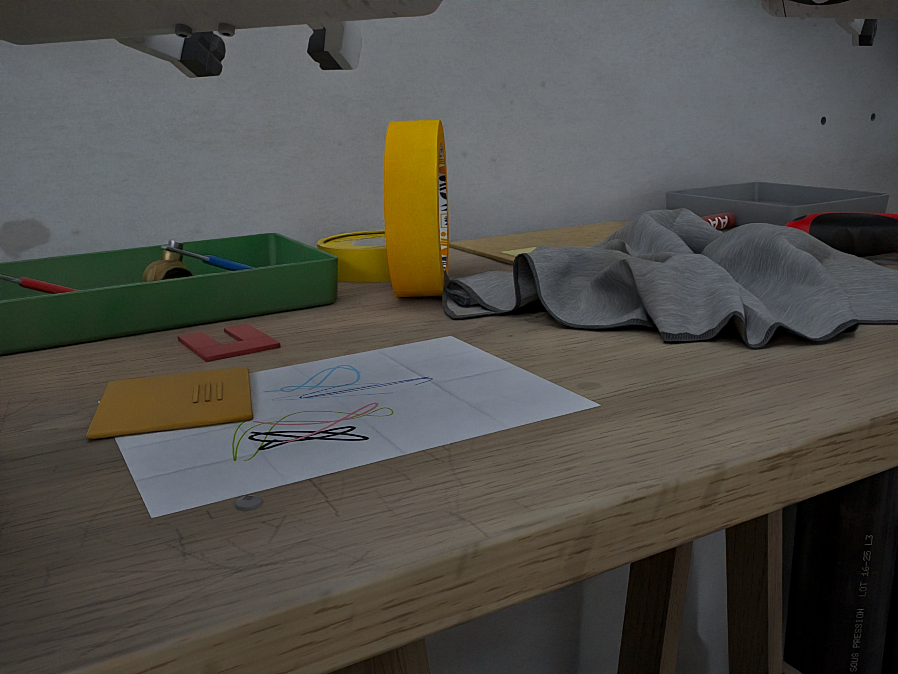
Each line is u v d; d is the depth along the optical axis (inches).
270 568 9.27
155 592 8.89
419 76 27.83
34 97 22.68
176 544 9.84
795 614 40.38
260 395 14.67
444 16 27.76
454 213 29.65
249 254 24.54
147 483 11.43
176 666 8.20
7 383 15.85
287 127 26.13
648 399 13.84
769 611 36.76
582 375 15.11
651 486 10.88
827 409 13.14
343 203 27.59
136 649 8.01
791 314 17.73
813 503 38.22
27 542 10.01
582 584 37.00
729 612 39.06
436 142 19.13
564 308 19.25
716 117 34.44
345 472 11.57
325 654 9.01
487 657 35.31
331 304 20.97
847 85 37.71
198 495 11.02
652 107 32.75
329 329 18.72
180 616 8.46
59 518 10.57
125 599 8.79
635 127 32.58
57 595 8.90
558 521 10.20
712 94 34.06
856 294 19.27
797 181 37.60
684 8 32.38
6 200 22.92
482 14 28.40
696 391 14.12
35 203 23.28
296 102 26.08
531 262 18.35
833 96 37.45
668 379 14.74
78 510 10.76
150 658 8.05
